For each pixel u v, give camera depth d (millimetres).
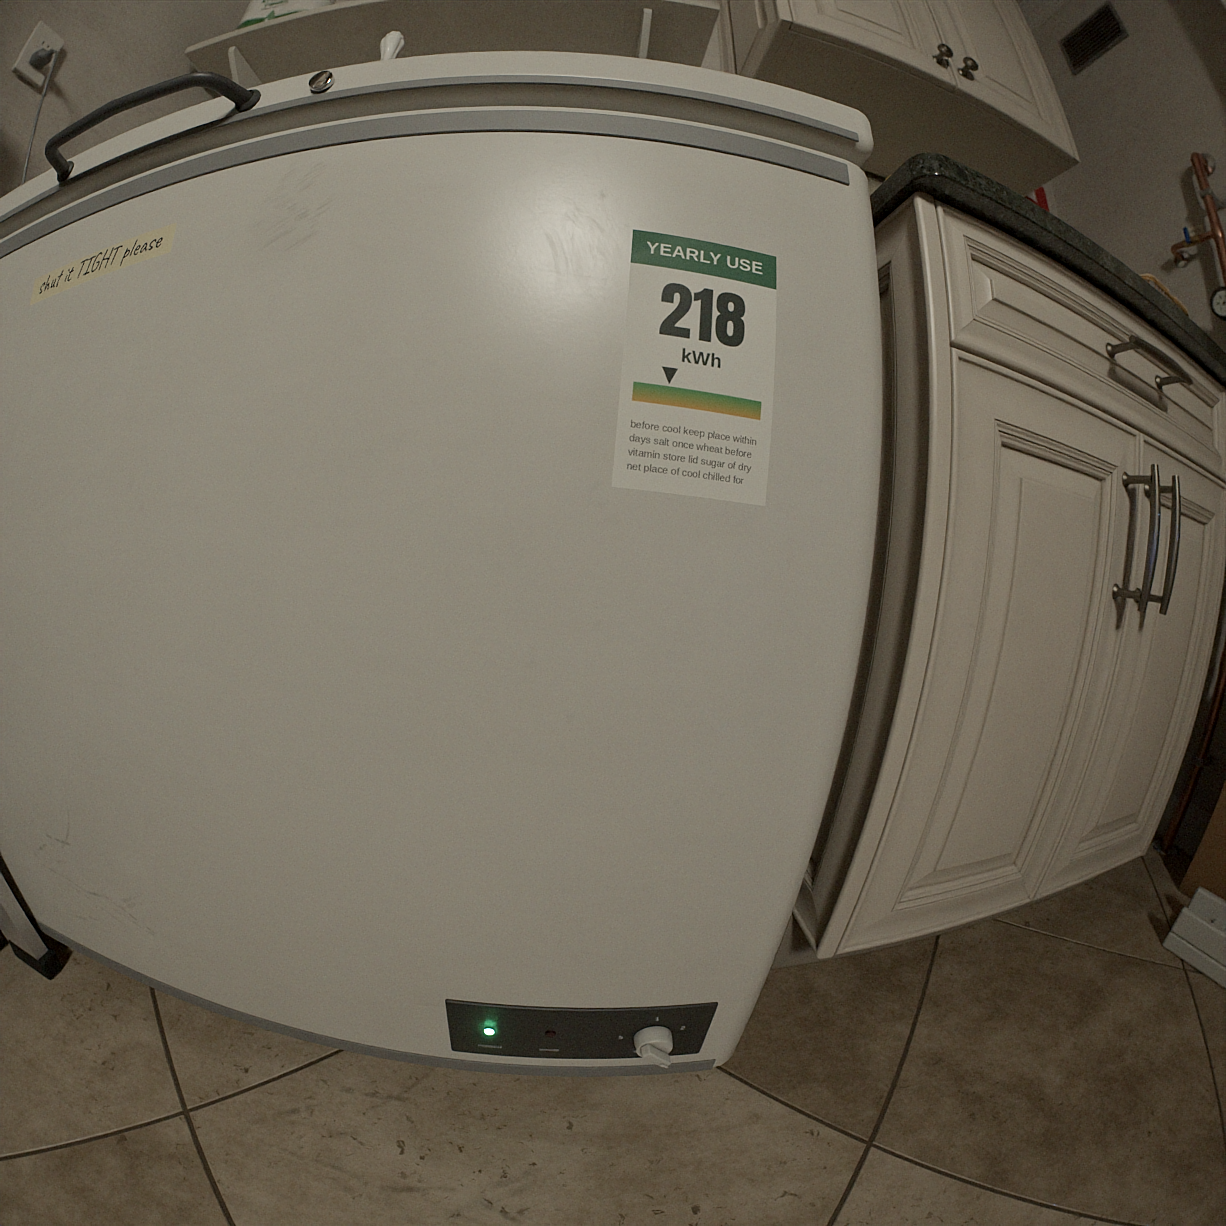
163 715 273
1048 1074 251
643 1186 251
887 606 406
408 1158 262
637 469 255
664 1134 303
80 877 301
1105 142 519
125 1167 155
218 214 220
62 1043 235
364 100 211
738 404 250
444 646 269
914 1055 343
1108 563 358
